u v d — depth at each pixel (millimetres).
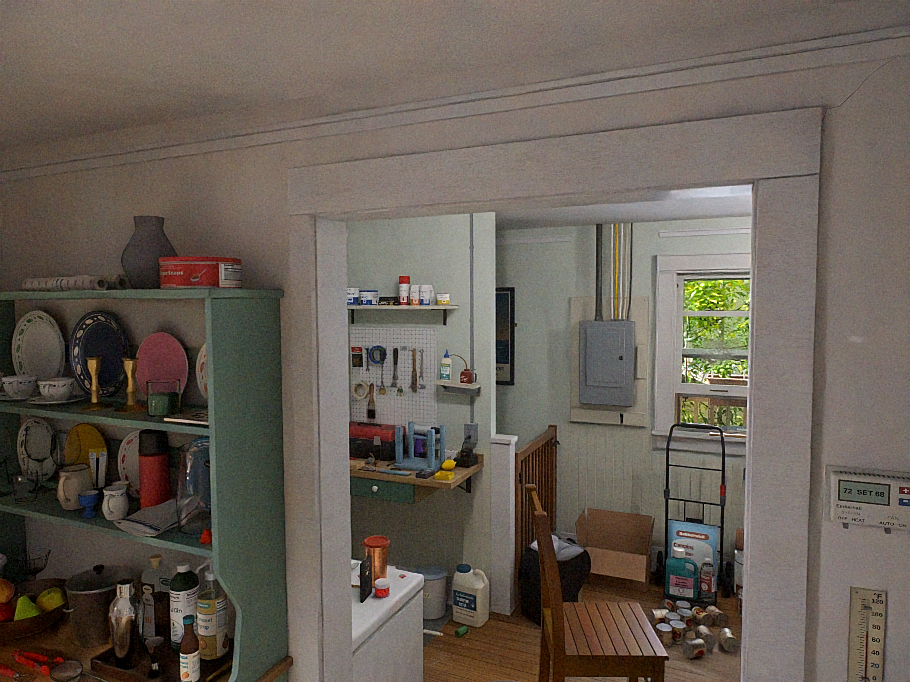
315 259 1555
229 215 1667
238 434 1479
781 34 1106
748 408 1172
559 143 1261
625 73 1200
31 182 2007
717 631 3440
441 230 3666
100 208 1877
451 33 1178
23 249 2044
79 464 1796
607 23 1139
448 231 3648
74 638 1716
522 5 1068
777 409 1126
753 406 1143
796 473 1119
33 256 2025
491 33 1179
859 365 1086
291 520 1638
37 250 2014
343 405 1673
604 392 4170
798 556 1126
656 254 4089
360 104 1477
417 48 1248
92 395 1698
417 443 3709
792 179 1095
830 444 1112
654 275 4102
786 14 1101
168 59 1297
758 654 1163
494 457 3604
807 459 1111
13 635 1694
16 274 2068
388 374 3849
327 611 1625
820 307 1106
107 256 1877
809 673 1147
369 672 1934
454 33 1178
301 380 1573
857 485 1074
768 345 1126
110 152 1813
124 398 1869
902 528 1052
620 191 1236
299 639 1625
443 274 3678
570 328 4358
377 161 1440
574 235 4308
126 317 1857
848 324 1089
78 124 1769
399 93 1432
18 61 1303
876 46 1040
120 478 1910
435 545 3804
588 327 4179
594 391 4198
